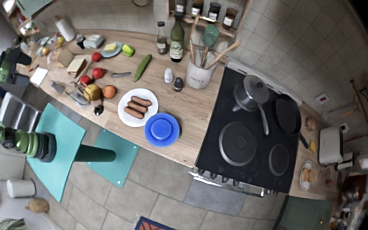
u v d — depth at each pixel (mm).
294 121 524
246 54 519
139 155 1353
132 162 1315
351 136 306
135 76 571
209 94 570
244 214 1116
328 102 375
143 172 1296
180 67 618
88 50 683
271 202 1135
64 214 1031
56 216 993
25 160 1175
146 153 1362
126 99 548
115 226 1067
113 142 1378
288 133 465
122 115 521
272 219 1046
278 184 436
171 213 1153
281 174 449
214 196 1212
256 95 469
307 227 470
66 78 588
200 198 1208
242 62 578
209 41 416
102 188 1215
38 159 417
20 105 914
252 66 565
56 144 491
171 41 498
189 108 547
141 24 587
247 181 452
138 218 1122
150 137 428
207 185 1254
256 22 343
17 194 651
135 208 1161
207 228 1083
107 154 1130
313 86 396
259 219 1072
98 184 1227
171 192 1232
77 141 504
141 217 1123
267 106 564
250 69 583
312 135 505
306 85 429
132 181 1263
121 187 1225
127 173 1275
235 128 518
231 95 577
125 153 1343
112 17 569
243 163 474
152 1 428
